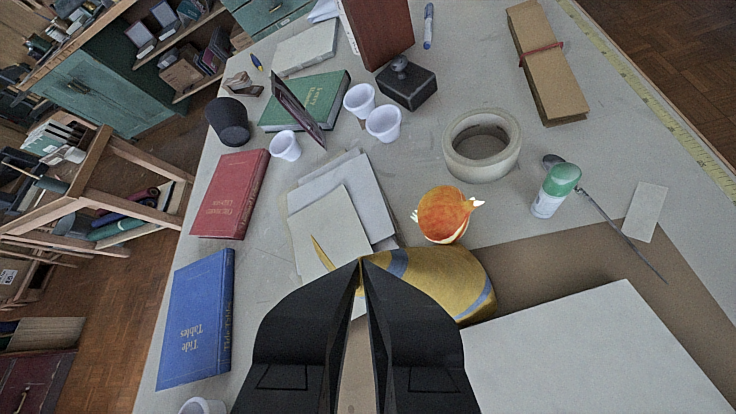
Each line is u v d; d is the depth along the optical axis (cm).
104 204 127.4
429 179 38.8
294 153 51.3
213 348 39.7
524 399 23.2
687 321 22.7
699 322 22.4
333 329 7.2
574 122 33.6
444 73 46.3
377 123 45.2
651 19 110.7
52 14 229.6
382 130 46.1
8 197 126.2
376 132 41.4
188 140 243.9
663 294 23.9
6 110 372.9
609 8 120.9
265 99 68.4
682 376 20.1
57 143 122.4
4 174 132.2
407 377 6.1
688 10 106.0
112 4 182.0
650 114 30.4
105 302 190.9
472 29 47.9
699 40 99.7
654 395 20.3
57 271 243.9
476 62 44.3
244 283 45.3
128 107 249.1
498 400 23.9
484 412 24.0
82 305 202.0
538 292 27.8
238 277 46.5
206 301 44.3
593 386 21.8
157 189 176.7
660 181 27.5
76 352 180.5
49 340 173.2
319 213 42.0
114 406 145.6
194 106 270.5
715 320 22.1
